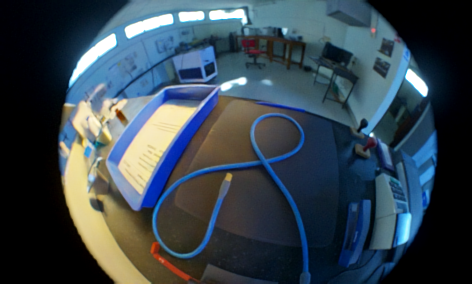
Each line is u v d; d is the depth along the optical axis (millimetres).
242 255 124
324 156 207
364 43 671
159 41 1655
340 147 222
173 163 202
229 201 170
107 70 751
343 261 79
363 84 1091
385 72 488
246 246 133
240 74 2405
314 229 135
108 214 117
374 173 173
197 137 248
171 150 187
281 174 192
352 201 151
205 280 81
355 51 1043
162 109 321
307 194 169
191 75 1971
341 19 706
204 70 2016
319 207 154
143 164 205
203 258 117
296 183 182
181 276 86
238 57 3502
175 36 2090
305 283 74
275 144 226
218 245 133
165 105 333
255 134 242
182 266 102
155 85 2444
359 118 1301
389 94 558
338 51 1179
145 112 280
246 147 225
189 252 121
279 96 1813
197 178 192
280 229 142
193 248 126
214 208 157
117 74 1097
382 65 493
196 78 2006
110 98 1183
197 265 108
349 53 913
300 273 95
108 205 132
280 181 179
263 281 92
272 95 1828
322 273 84
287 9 1703
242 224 150
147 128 274
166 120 284
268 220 152
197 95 322
